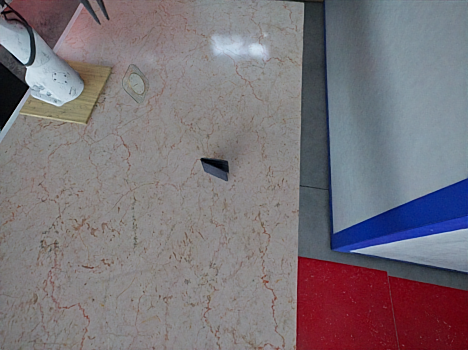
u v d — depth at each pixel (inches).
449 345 53.31
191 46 41.30
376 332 54.03
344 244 53.34
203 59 40.05
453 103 28.81
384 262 59.92
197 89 37.41
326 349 52.70
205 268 26.86
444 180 28.67
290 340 24.12
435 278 58.58
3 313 25.32
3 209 29.72
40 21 96.04
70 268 26.94
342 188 58.18
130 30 42.86
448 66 30.29
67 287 26.18
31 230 28.68
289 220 29.03
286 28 43.06
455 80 28.99
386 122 42.02
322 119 77.48
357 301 56.41
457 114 28.08
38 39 29.93
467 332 54.29
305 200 66.46
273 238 28.18
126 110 35.80
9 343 24.28
